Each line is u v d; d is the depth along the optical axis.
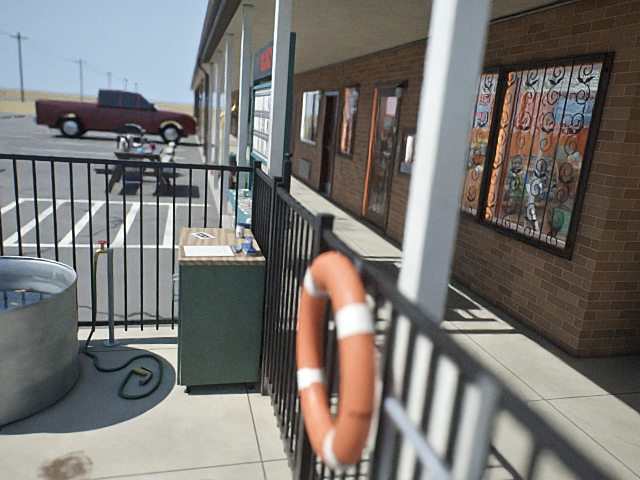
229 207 8.258
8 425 2.444
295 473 2.036
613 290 3.643
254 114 5.061
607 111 3.461
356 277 1.242
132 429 2.489
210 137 12.470
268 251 2.815
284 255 2.366
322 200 9.716
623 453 2.632
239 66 12.324
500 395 0.737
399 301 1.086
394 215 6.930
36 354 2.484
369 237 6.979
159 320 3.438
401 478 1.130
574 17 3.771
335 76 9.783
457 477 0.902
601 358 3.748
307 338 1.575
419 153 1.201
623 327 3.760
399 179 6.787
